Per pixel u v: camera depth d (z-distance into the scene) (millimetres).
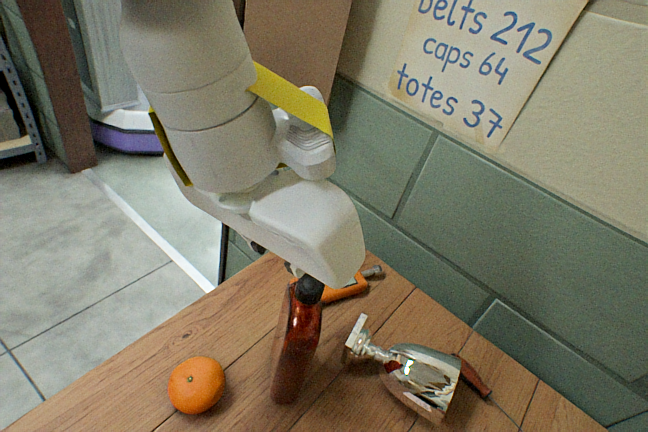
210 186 281
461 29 586
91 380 536
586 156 558
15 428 491
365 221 871
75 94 1787
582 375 699
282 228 274
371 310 708
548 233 633
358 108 761
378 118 742
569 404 659
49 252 1649
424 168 723
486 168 652
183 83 224
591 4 494
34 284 1539
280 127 288
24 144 1897
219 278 1428
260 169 280
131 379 546
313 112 283
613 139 532
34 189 1871
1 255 1602
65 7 1784
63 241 1700
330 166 269
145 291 1609
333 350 637
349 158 826
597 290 623
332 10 650
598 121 533
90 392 526
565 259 633
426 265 814
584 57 516
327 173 271
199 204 390
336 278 296
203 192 363
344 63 740
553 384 742
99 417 508
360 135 784
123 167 2099
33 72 1760
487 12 556
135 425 509
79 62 1933
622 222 565
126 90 2014
